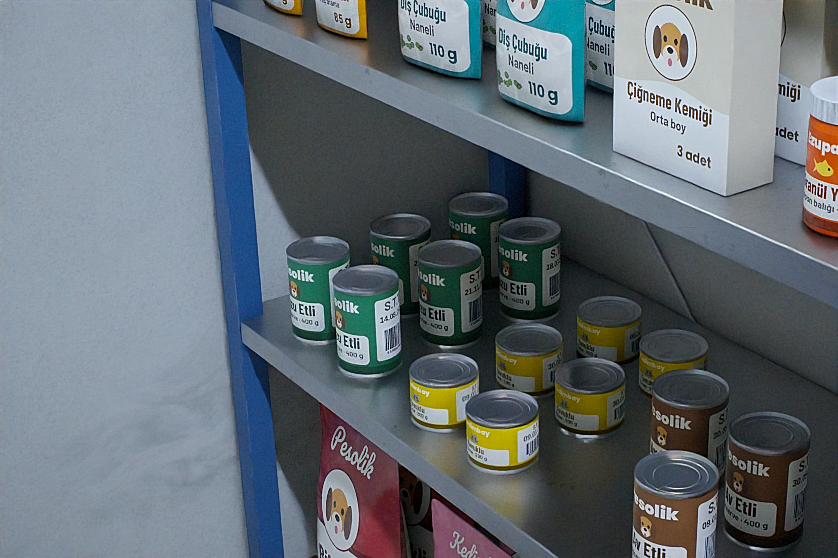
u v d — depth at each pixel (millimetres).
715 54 1141
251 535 2075
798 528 1447
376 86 1502
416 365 1689
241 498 2116
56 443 1926
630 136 1247
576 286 1983
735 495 1440
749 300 1812
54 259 1842
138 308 1928
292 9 1681
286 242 2018
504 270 1882
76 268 1862
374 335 1758
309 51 1596
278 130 1955
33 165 1788
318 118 1983
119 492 2002
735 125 1153
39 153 1787
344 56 1541
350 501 1902
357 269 1800
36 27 1735
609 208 1989
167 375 1984
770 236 1104
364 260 2098
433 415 1656
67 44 1762
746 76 1142
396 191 2090
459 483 1572
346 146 2021
